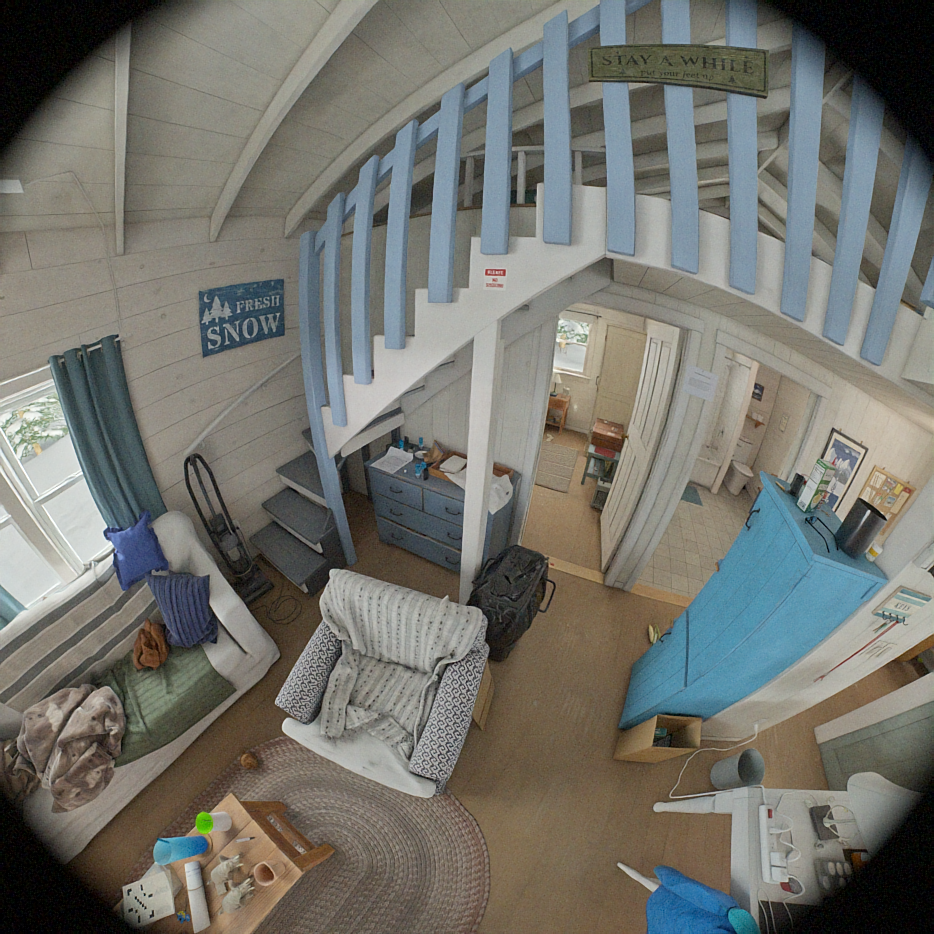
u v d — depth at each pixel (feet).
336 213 3.069
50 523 1.525
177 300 3.241
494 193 2.239
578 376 14.598
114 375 2.341
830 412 2.478
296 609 5.983
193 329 3.913
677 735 2.802
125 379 2.719
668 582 6.965
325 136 2.493
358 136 2.847
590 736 3.685
